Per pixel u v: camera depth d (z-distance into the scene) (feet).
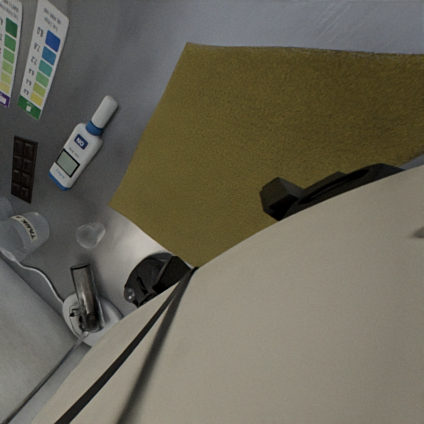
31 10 0.884
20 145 1.275
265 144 0.628
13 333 1.708
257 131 0.626
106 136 0.938
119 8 0.708
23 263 1.925
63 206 1.324
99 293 1.478
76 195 1.221
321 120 0.566
